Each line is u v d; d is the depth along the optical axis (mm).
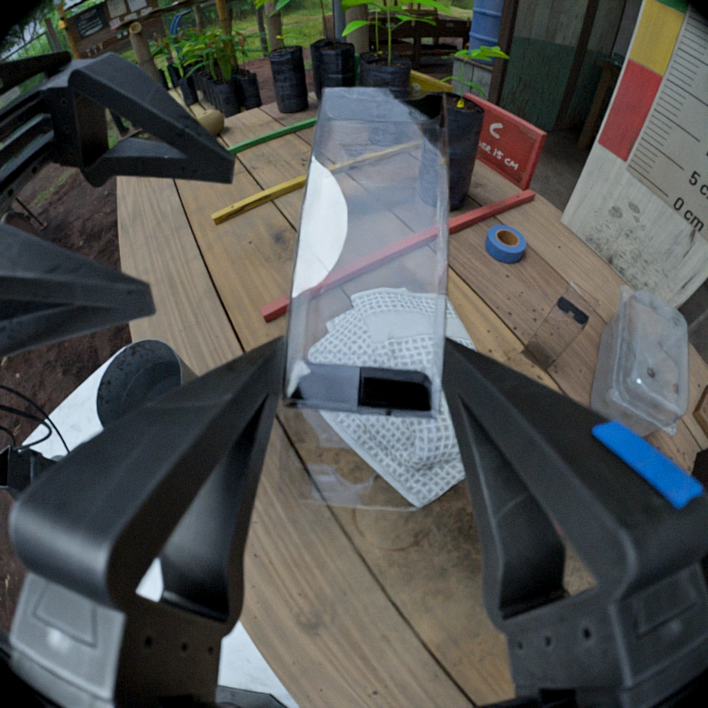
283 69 643
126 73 72
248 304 444
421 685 222
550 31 1380
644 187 343
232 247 500
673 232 334
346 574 286
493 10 1345
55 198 2226
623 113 304
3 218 1188
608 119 331
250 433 76
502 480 69
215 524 62
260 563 290
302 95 725
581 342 405
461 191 493
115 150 92
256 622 258
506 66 1544
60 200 2181
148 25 2412
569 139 2335
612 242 446
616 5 1236
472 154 438
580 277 461
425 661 236
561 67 1698
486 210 510
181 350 411
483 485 68
